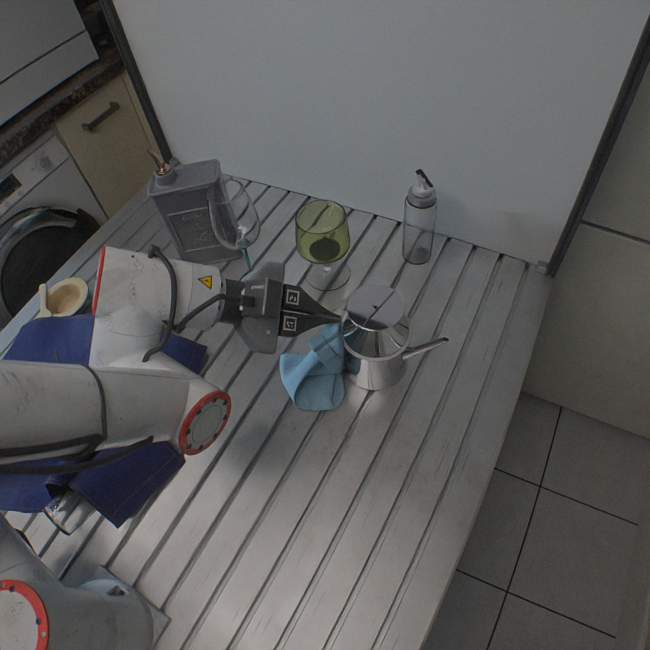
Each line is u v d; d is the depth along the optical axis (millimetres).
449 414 693
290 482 655
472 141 711
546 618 1086
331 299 843
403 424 692
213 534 619
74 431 314
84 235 1355
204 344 811
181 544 613
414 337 779
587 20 486
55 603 400
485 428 674
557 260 793
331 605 554
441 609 1134
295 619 556
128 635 493
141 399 383
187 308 491
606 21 475
